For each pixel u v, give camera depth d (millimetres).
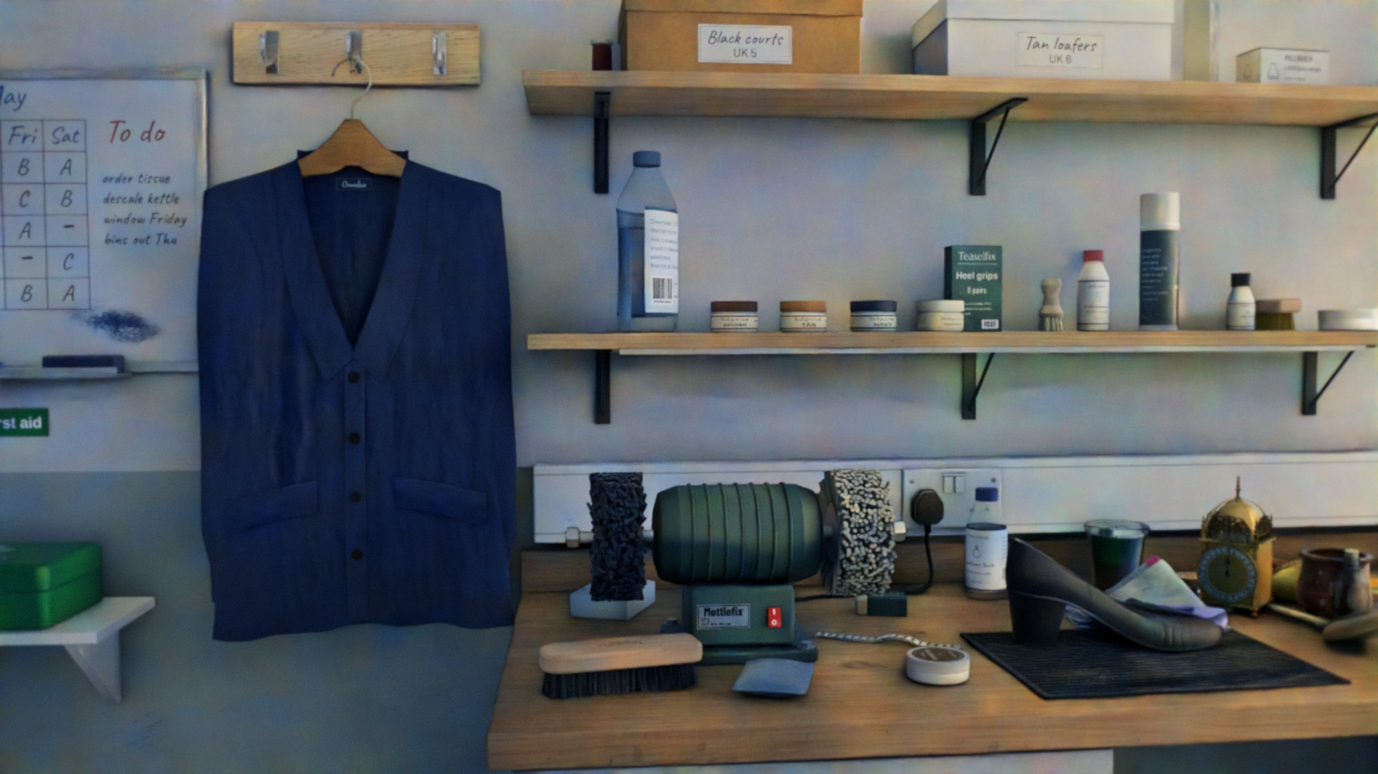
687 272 1661
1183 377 1729
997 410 1708
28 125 1570
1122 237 1711
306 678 1646
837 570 1310
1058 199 1700
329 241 1577
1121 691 1165
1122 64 1504
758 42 1466
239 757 1643
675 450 1672
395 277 1566
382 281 1565
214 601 1571
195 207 1593
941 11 1504
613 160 1645
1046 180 1697
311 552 1578
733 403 1676
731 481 1638
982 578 1579
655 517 1316
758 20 1465
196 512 1622
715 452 1677
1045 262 1703
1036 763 1133
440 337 1575
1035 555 1320
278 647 1640
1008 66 1494
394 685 1656
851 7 1473
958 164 1685
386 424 1575
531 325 1647
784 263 1672
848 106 1577
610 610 1487
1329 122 1688
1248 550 1467
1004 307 1701
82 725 1623
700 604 1292
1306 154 1728
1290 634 1387
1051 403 1714
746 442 1680
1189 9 1558
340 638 1647
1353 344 1570
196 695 1634
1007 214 1695
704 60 1460
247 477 1562
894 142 1676
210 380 1553
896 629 1433
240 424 1554
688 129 1652
